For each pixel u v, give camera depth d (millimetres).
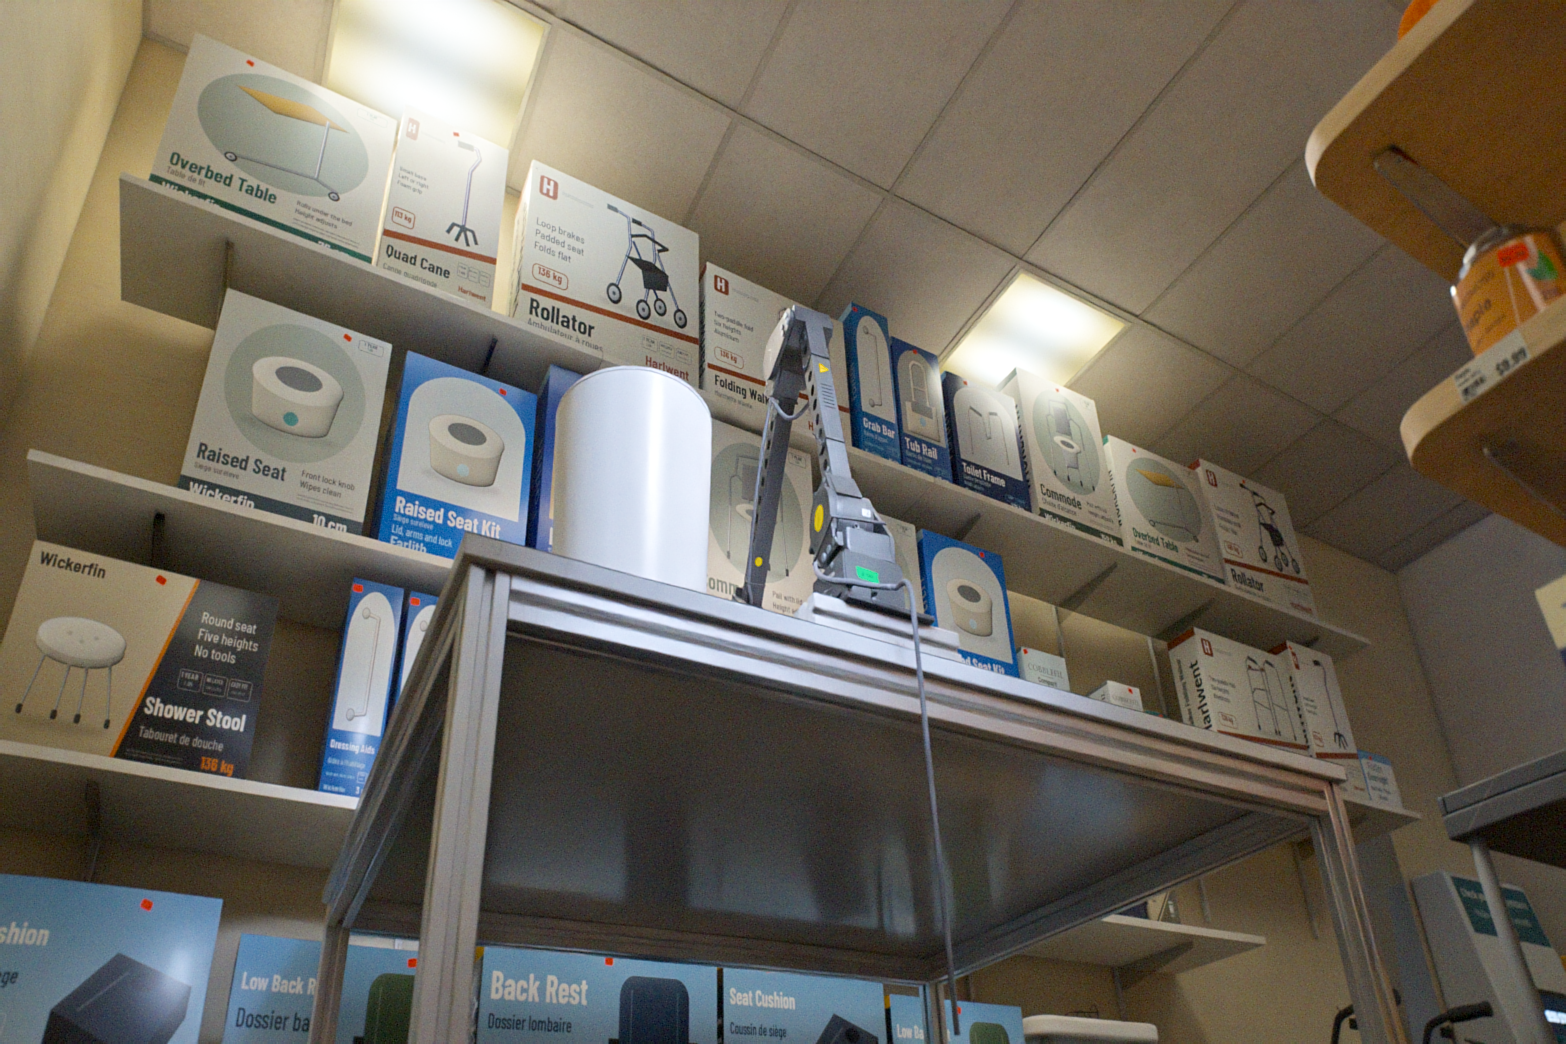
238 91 2554
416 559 2283
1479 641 5044
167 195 2317
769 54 3020
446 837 905
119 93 2765
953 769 1504
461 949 876
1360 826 4013
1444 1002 4258
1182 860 1813
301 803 1983
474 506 2440
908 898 2017
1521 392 757
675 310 3032
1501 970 4185
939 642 1304
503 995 2053
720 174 3344
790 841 1727
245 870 2227
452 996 859
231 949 2156
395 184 2691
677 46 2997
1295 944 3914
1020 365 4114
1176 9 2977
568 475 1316
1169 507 3975
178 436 2515
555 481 1358
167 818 2019
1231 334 4038
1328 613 4995
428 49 2970
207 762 1944
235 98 2542
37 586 1907
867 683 1225
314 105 2657
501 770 1435
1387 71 877
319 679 2463
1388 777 4047
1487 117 902
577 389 1360
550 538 2510
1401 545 5311
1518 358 738
